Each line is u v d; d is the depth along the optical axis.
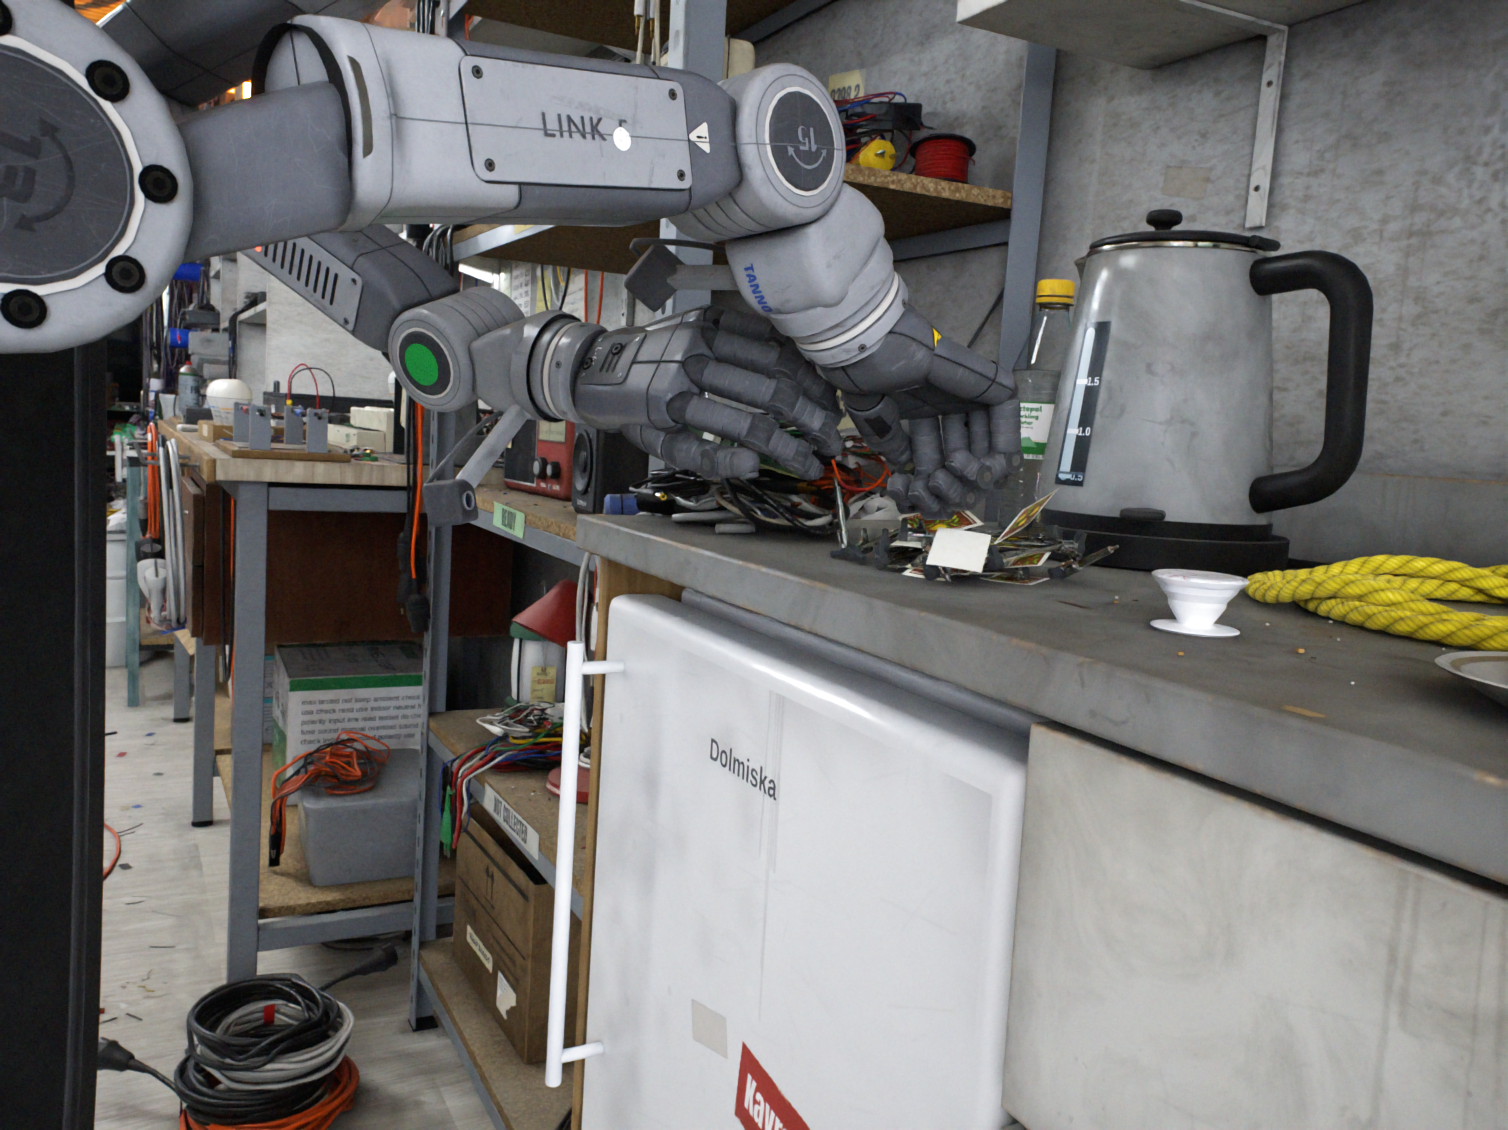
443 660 1.877
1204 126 1.035
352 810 2.021
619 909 0.908
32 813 0.585
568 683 0.884
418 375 0.734
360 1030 1.892
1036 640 0.484
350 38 0.375
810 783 0.659
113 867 2.473
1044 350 1.206
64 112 0.307
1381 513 0.868
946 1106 0.552
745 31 1.757
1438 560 0.710
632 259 1.742
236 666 1.823
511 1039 1.621
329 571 2.323
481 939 1.738
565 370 0.690
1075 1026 0.460
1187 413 0.777
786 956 0.682
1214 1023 0.403
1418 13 0.872
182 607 1.846
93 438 0.626
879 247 0.553
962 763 0.543
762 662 0.717
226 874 2.466
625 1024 0.896
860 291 0.548
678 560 0.777
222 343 5.025
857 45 1.515
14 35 0.301
